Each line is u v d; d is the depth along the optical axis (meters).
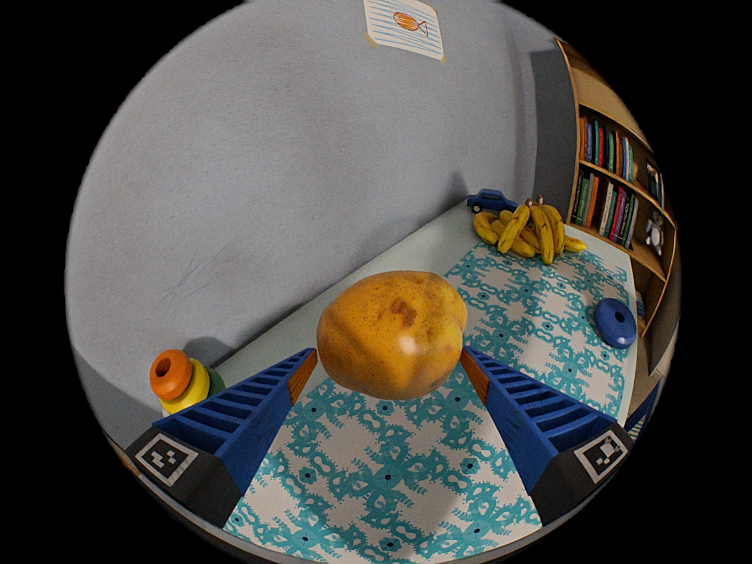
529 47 0.676
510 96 0.829
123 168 0.157
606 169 0.689
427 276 0.131
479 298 0.407
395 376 0.109
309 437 0.257
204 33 0.114
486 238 0.520
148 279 0.242
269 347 0.376
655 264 0.632
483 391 0.096
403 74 0.406
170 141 0.199
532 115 1.015
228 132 0.254
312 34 0.243
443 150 0.606
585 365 0.263
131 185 0.179
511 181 1.137
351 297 0.125
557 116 0.898
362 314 0.116
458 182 0.722
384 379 0.111
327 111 0.343
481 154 0.778
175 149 0.210
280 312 0.436
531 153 1.170
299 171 0.359
